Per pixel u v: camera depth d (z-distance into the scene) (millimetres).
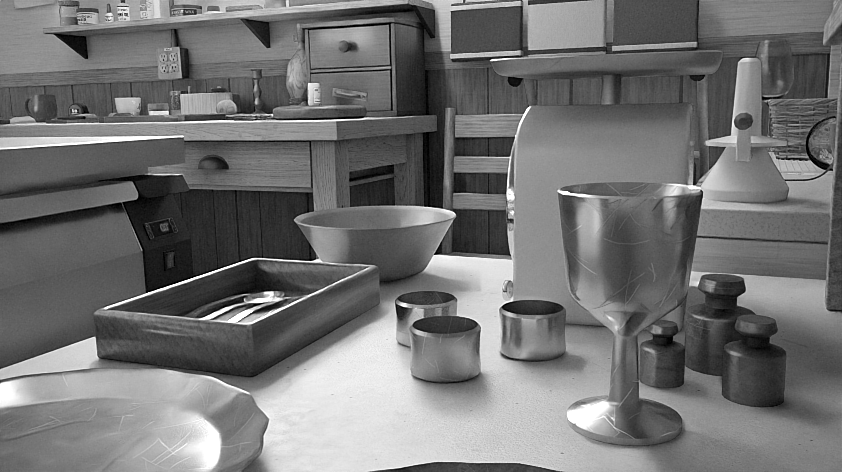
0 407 448
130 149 1003
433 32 2398
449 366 482
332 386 484
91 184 986
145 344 529
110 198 971
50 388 465
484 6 2275
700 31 2102
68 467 370
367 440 405
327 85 2328
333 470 372
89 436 405
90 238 960
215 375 509
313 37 2321
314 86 2230
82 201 929
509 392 468
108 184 981
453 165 2391
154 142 1045
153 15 2706
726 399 450
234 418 415
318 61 2327
